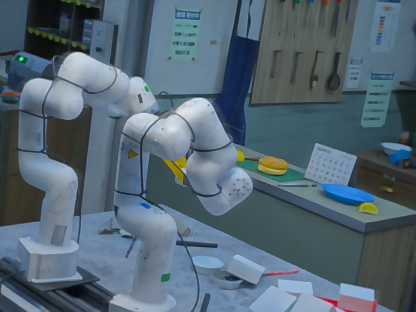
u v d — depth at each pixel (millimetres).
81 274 2284
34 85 2174
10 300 2204
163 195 3580
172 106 2323
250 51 3792
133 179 2000
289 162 4355
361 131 4678
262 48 3987
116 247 2641
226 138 1980
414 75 4861
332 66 4349
